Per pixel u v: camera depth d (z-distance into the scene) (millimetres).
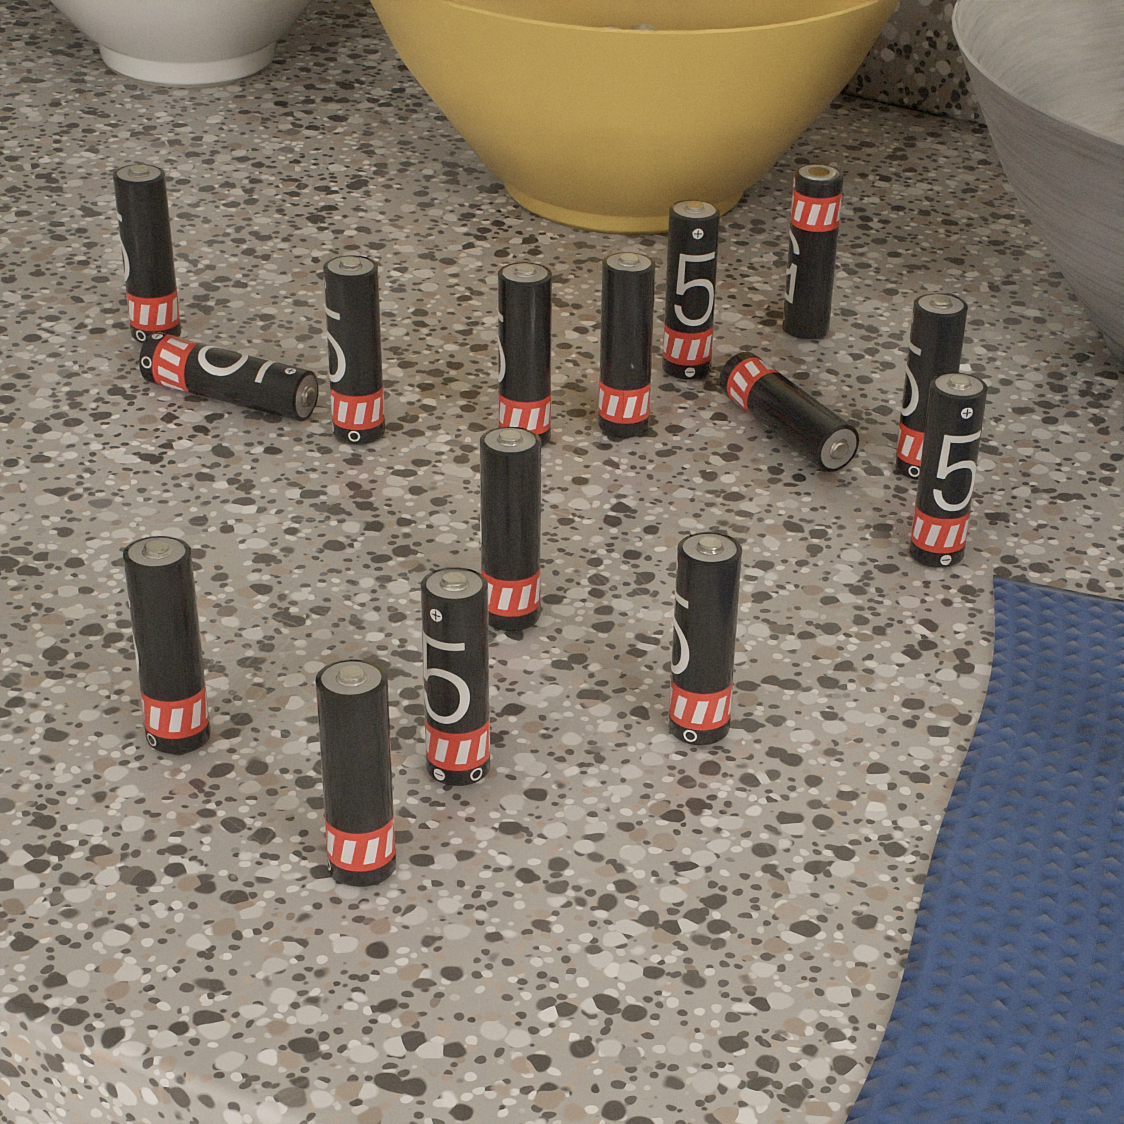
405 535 591
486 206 750
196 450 619
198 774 509
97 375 648
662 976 466
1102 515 618
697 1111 437
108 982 456
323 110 805
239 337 670
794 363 676
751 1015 459
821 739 532
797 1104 440
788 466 629
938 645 565
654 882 489
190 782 507
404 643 553
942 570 592
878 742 532
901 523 609
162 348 635
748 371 642
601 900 484
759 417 640
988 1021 459
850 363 678
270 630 554
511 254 723
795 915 483
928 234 752
